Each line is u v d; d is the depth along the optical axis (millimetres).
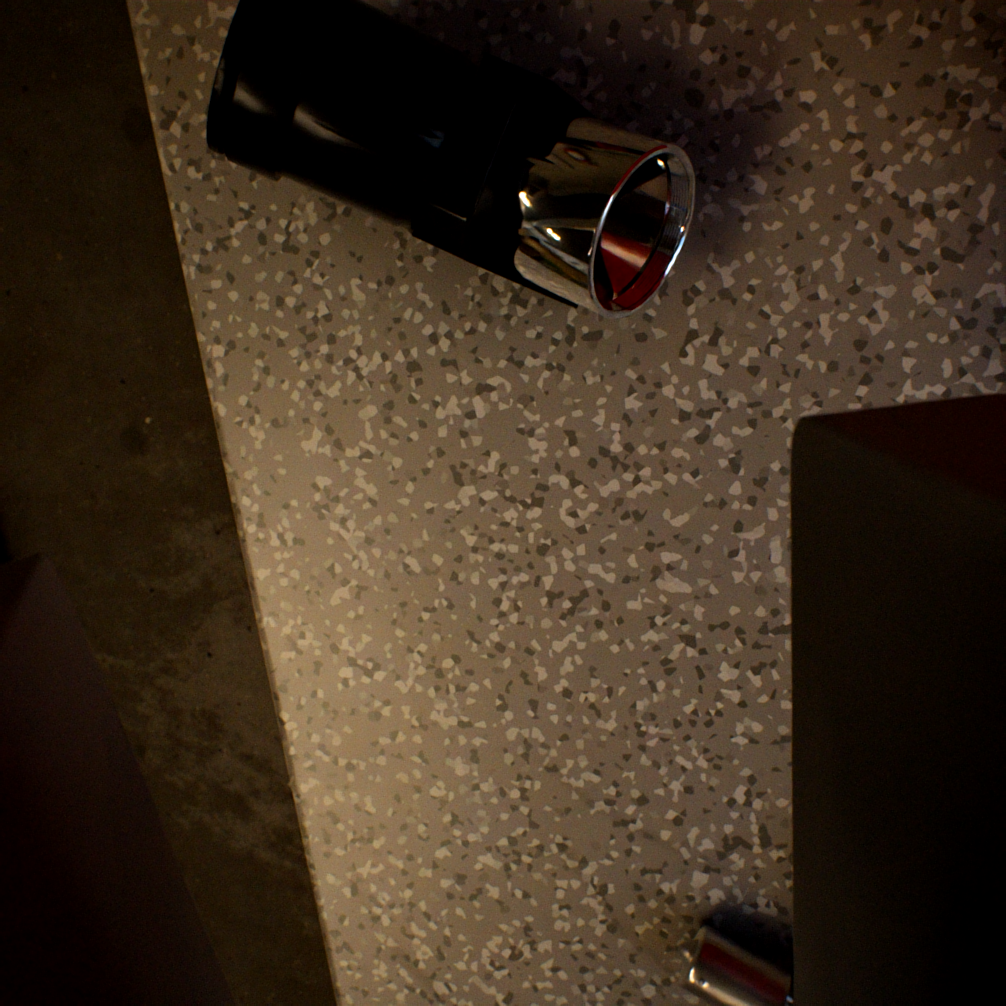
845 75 183
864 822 50
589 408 207
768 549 203
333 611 230
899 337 190
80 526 1295
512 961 237
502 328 208
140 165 1177
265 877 1332
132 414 1245
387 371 216
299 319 218
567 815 226
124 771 55
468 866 235
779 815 214
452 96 160
